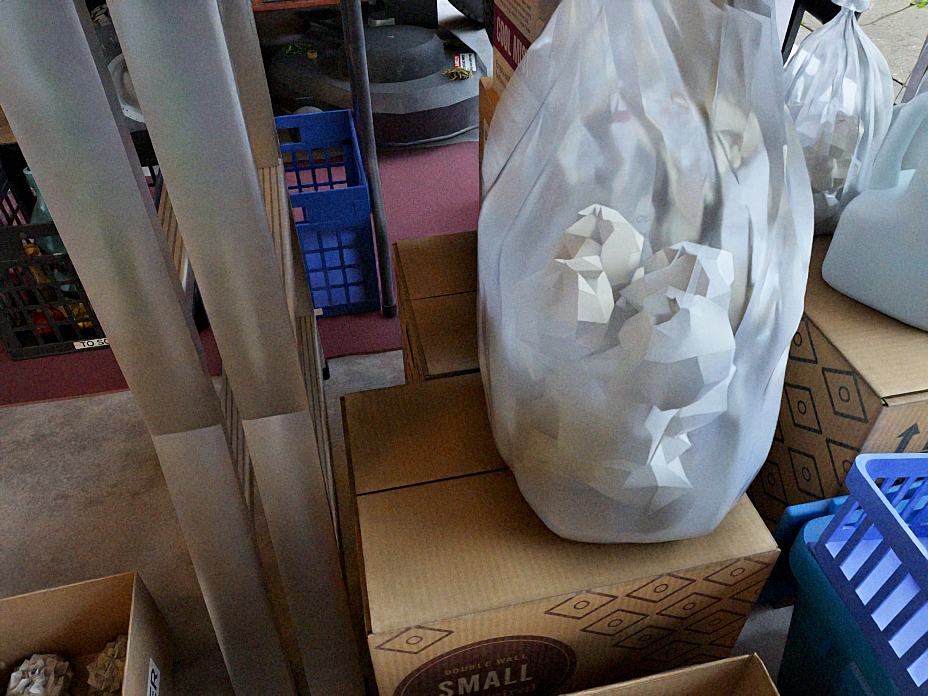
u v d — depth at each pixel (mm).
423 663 696
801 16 1303
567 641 730
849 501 651
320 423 986
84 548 1055
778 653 929
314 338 1118
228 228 536
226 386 1041
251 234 544
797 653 800
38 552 1051
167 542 1062
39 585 1012
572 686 808
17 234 1187
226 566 735
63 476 1155
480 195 1050
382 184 1830
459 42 2128
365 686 874
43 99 450
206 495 692
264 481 700
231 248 547
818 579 697
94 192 496
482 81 936
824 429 805
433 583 674
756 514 734
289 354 628
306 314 1156
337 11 2259
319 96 1916
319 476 713
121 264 535
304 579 764
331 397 1280
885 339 773
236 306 582
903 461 663
